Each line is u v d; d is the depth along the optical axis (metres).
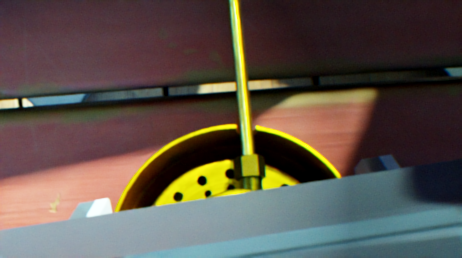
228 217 0.181
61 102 1.002
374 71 0.267
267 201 0.184
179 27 0.273
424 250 0.157
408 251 0.158
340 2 0.263
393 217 0.166
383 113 0.266
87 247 0.183
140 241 0.180
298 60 0.268
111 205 0.284
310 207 0.177
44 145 0.285
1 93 0.286
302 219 0.173
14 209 0.290
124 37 0.276
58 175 0.286
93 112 0.282
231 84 0.998
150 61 0.276
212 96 0.278
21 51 0.282
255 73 0.271
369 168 0.235
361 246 0.164
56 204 0.287
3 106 1.047
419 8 0.259
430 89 0.263
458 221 0.163
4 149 0.288
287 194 0.185
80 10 0.277
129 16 0.275
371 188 0.179
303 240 0.168
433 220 0.164
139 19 0.274
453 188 0.171
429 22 0.259
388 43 0.262
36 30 0.281
